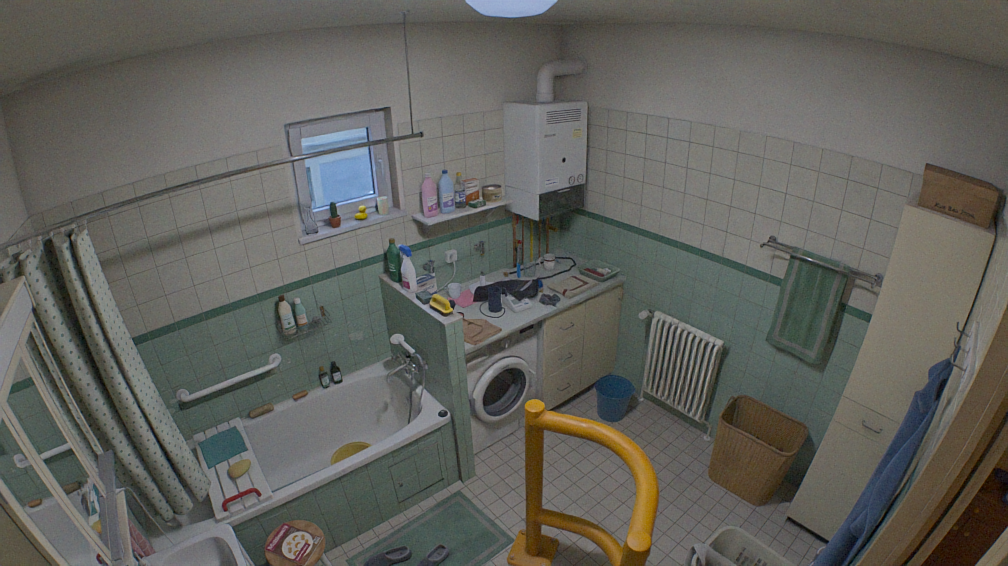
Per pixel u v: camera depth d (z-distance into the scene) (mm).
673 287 3004
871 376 1808
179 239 2022
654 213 2940
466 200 2932
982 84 1284
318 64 2157
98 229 1745
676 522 2520
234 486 2064
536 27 2875
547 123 2794
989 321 929
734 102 2280
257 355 2493
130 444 1572
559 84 3172
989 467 861
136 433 1548
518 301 2923
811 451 2491
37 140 1432
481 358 2727
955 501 949
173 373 2200
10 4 389
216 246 2155
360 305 2819
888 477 1255
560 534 2509
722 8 1487
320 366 2759
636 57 2646
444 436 2650
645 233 3048
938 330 1511
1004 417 867
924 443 1263
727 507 2572
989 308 991
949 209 1396
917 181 1665
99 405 1430
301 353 2671
